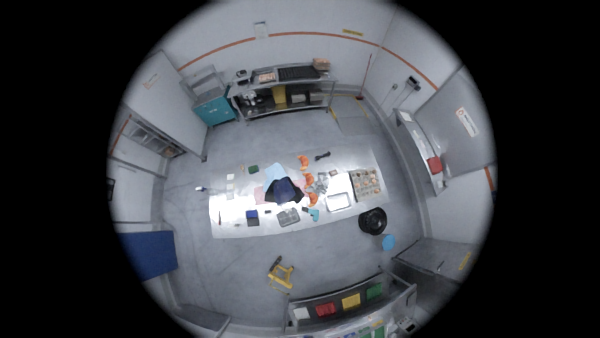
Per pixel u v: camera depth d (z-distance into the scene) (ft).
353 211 2.797
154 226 3.638
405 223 5.077
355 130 7.050
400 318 1.383
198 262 4.080
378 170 3.193
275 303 3.667
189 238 4.520
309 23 3.035
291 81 4.694
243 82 4.832
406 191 5.745
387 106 6.118
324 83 7.368
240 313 3.174
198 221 4.945
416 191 5.201
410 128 3.975
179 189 5.499
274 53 4.552
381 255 4.549
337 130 7.041
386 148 6.741
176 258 3.845
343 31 3.439
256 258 4.555
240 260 4.449
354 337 1.172
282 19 2.675
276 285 4.087
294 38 3.841
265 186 2.966
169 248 3.665
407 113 4.362
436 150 3.462
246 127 7.066
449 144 2.674
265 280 4.158
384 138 7.027
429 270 1.989
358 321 1.644
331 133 6.940
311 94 6.573
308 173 2.991
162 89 2.346
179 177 5.786
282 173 3.088
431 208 4.051
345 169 3.181
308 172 3.133
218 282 3.814
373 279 3.566
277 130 6.950
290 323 3.027
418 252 3.361
